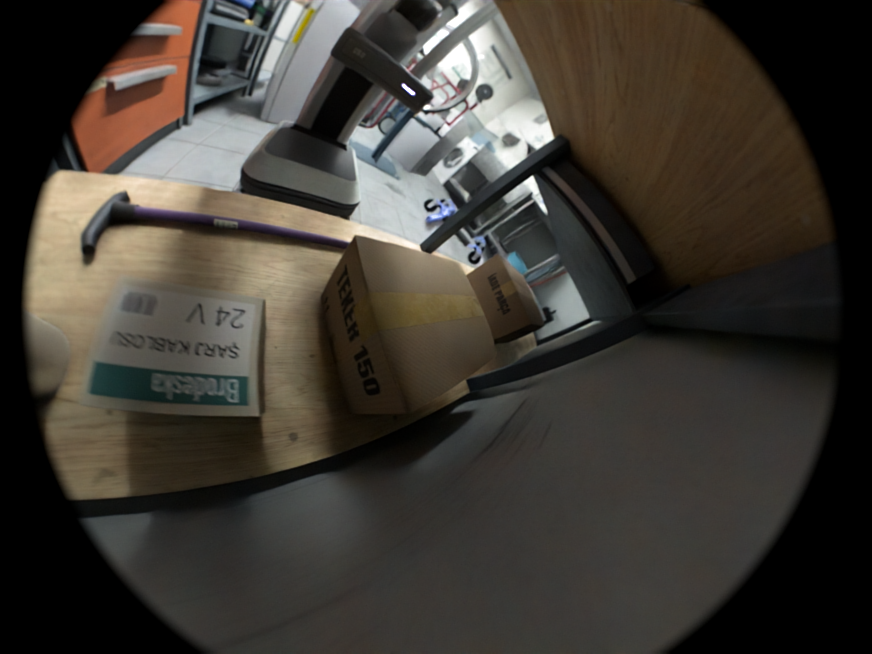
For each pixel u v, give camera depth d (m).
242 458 0.127
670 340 0.177
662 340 0.200
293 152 0.341
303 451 0.193
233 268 0.211
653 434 0.071
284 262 0.294
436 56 0.259
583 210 0.356
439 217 1.371
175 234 0.125
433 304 0.282
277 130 0.314
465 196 2.277
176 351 0.077
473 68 0.558
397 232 1.000
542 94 0.231
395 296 0.232
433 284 0.307
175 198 0.118
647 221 0.229
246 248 0.237
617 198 0.296
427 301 0.274
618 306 0.372
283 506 0.108
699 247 0.114
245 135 0.411
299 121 0.362
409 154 1.542
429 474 0.177
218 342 0.116
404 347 0.208
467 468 0.169
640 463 0.059
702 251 0.110
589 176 0.357
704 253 0.107
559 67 0.123
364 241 0.235
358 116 0.440
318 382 0.264
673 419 0.066
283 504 0.112
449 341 0.271
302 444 0.198
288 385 0.225
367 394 0.222
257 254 0.253
